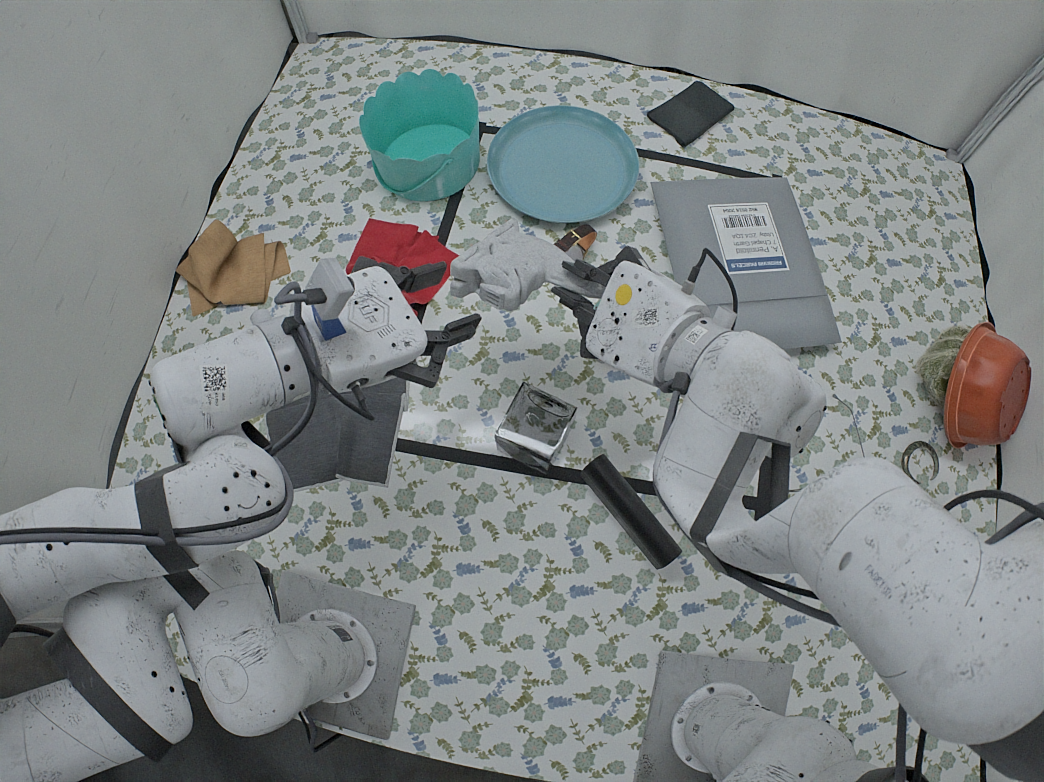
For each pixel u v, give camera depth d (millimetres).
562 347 904
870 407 876
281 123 1046
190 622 474
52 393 698
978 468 844
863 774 359
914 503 281
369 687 743
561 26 1043
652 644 775
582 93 1060
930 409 875
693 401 452
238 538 421
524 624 785
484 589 799
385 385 884
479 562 810
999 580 222
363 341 546
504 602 794
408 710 747
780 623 780
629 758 726
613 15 993
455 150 876
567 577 804
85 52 601
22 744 358
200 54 842
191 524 415
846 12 841
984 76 857
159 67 753
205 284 890
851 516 294
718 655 769
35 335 647
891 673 243
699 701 729
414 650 772
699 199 924
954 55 844
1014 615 207
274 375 498
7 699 383
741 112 1053
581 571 806
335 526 823
